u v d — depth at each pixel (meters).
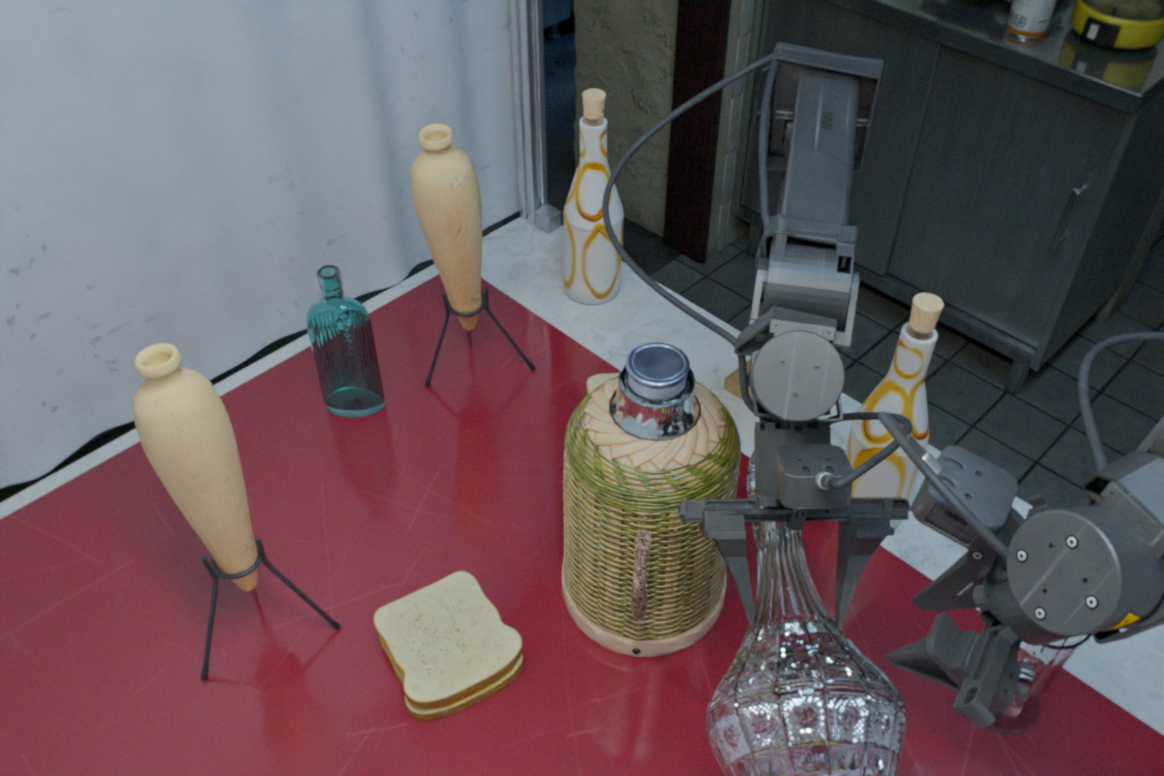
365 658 1.023
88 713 0.982
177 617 1.058
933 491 0.599
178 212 1.160
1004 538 0.606
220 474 0.893
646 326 1.377
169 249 1.175
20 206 1.035
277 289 1.317
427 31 1.269
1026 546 0.541
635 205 2.941
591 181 1.296
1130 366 2.542
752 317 0.794
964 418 2.419
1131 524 0.524
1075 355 2.572
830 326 0.759
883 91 2.283
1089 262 2.208
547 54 3.709
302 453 1.218
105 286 1.140
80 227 1.085
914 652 0.660
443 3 1.265
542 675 1.009
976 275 2.371
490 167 1.480
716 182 2.699
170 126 1.102
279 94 1.176
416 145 1.358
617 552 0.928
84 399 1.205
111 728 0.971
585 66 2.805
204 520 0.918
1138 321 2.664
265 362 1.331
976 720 0.593
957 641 0.628
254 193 1.220
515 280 1.448
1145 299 2.724
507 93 1.428
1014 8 2.021
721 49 2.418
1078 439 2.369
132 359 1.212
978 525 0.577
